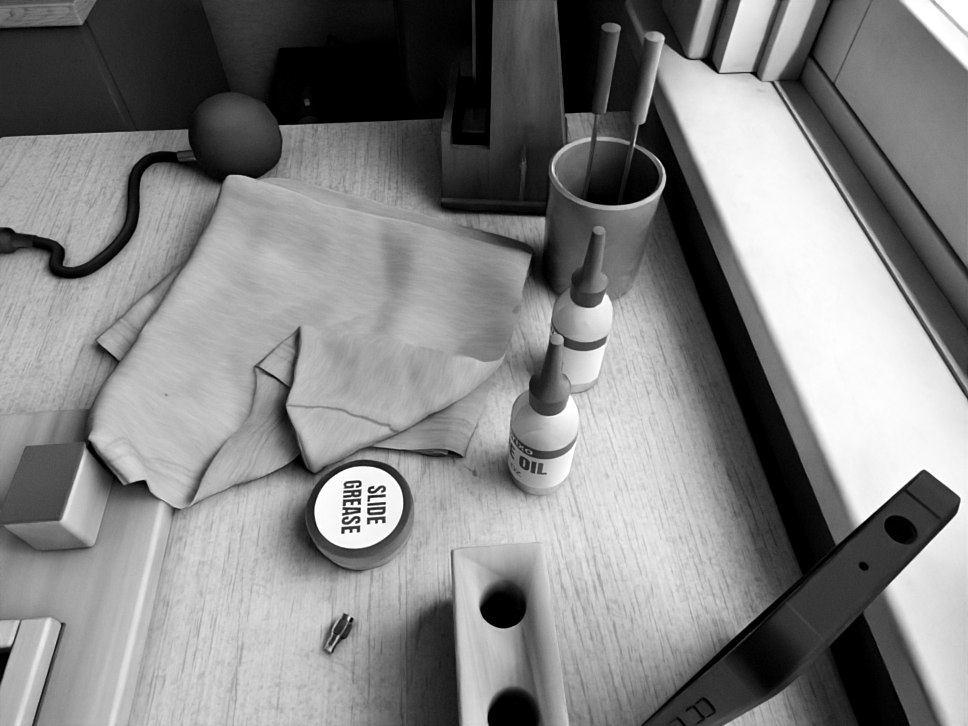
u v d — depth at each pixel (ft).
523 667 0.830
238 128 1.597
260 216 1.494
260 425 1.238
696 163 1.456
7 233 1.521
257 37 3.704
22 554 1.061
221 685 1.001
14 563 1.052
